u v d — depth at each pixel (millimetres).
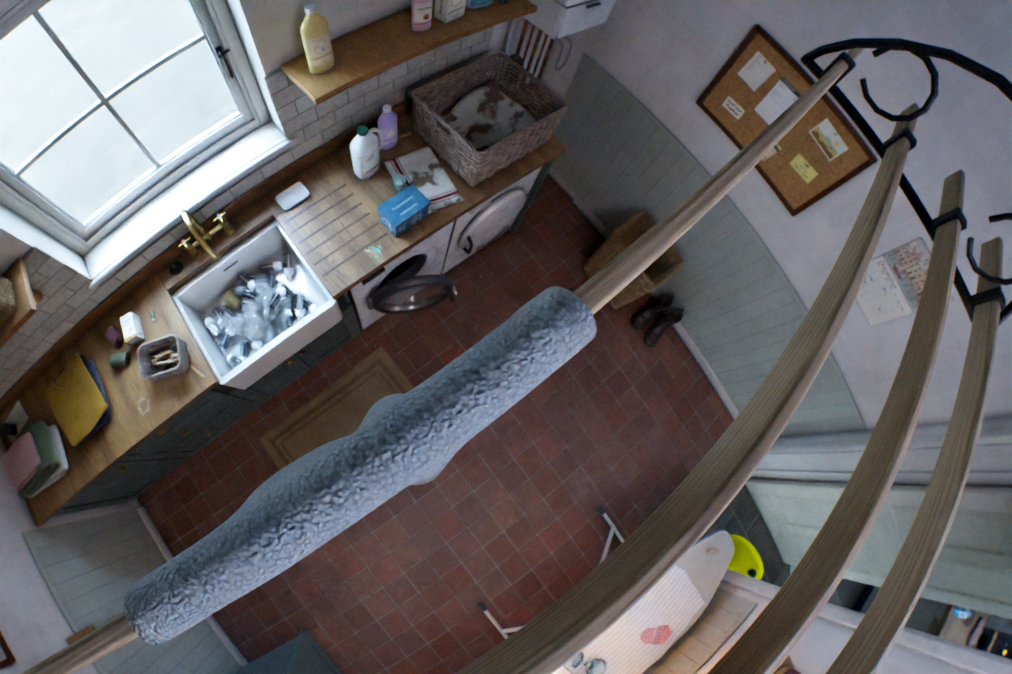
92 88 912
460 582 2160
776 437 142
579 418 2336
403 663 2059
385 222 1577
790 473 1775
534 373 148
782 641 122
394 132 1601
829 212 1077
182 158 1395
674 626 1276
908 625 1281
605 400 2354
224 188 1466
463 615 2117
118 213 1386
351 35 1164
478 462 2301
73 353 1537
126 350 1533
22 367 1411
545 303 154
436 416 142
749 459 140
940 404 830
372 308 2083
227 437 2354
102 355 1532
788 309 1522
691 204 166
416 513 2249
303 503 137
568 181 2547
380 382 2396
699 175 1615
